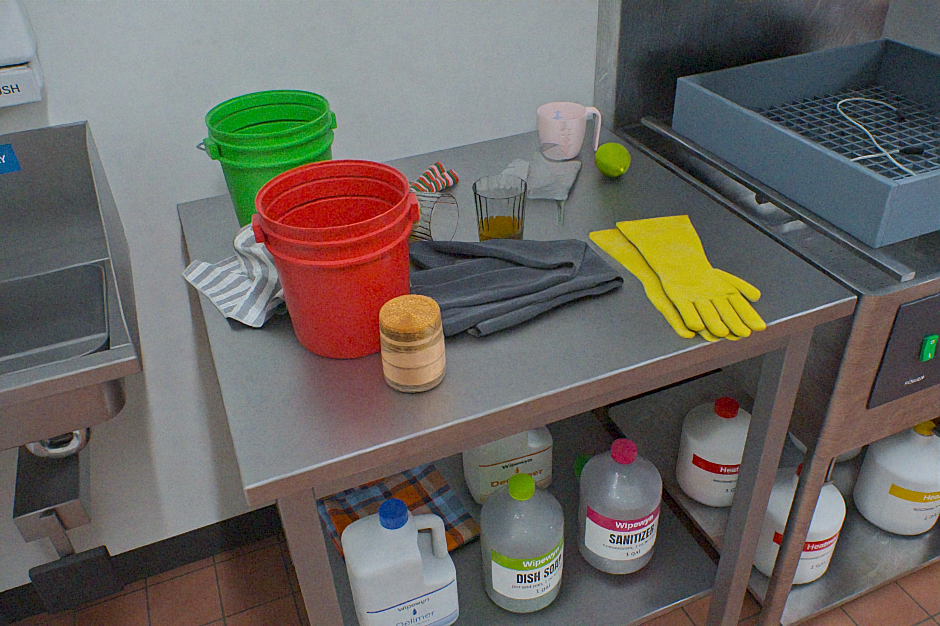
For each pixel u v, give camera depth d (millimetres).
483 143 1490
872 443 1698
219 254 1191
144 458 1640
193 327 1525
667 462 1908
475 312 1010
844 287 1087
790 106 1545
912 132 1429
